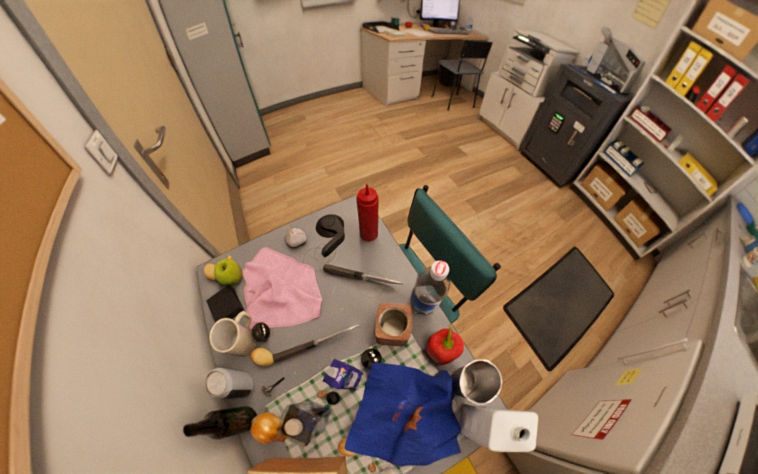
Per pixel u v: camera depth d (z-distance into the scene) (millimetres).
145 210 468
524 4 1584
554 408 877
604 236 1703
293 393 502
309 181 1832
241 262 667
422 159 2007
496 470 926
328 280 654
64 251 199
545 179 1993
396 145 2091
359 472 422
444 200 1780
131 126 456
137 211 432
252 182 1821
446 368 550
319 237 721
